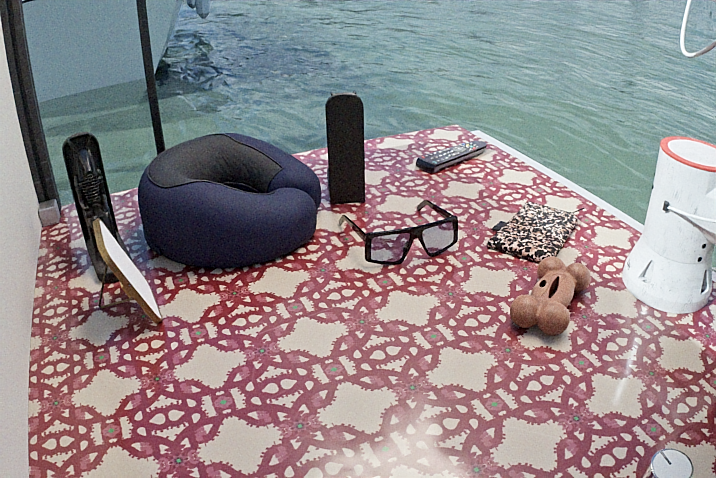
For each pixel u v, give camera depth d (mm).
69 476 499
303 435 560
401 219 950
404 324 712
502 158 1167
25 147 940
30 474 495
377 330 704
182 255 826
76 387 618
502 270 805
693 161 614
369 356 663
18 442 500
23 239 799
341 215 971
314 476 512
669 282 679
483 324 702
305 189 935
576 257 824
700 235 638
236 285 801
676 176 630
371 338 691
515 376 616
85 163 792
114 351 678
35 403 589
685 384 567
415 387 614
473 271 807
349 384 623
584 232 888
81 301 774
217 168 962
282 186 932
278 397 609
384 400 599
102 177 847
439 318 719
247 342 692
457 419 568
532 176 1085
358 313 736
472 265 821
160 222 813
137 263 861
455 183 1065
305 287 792
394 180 1086
